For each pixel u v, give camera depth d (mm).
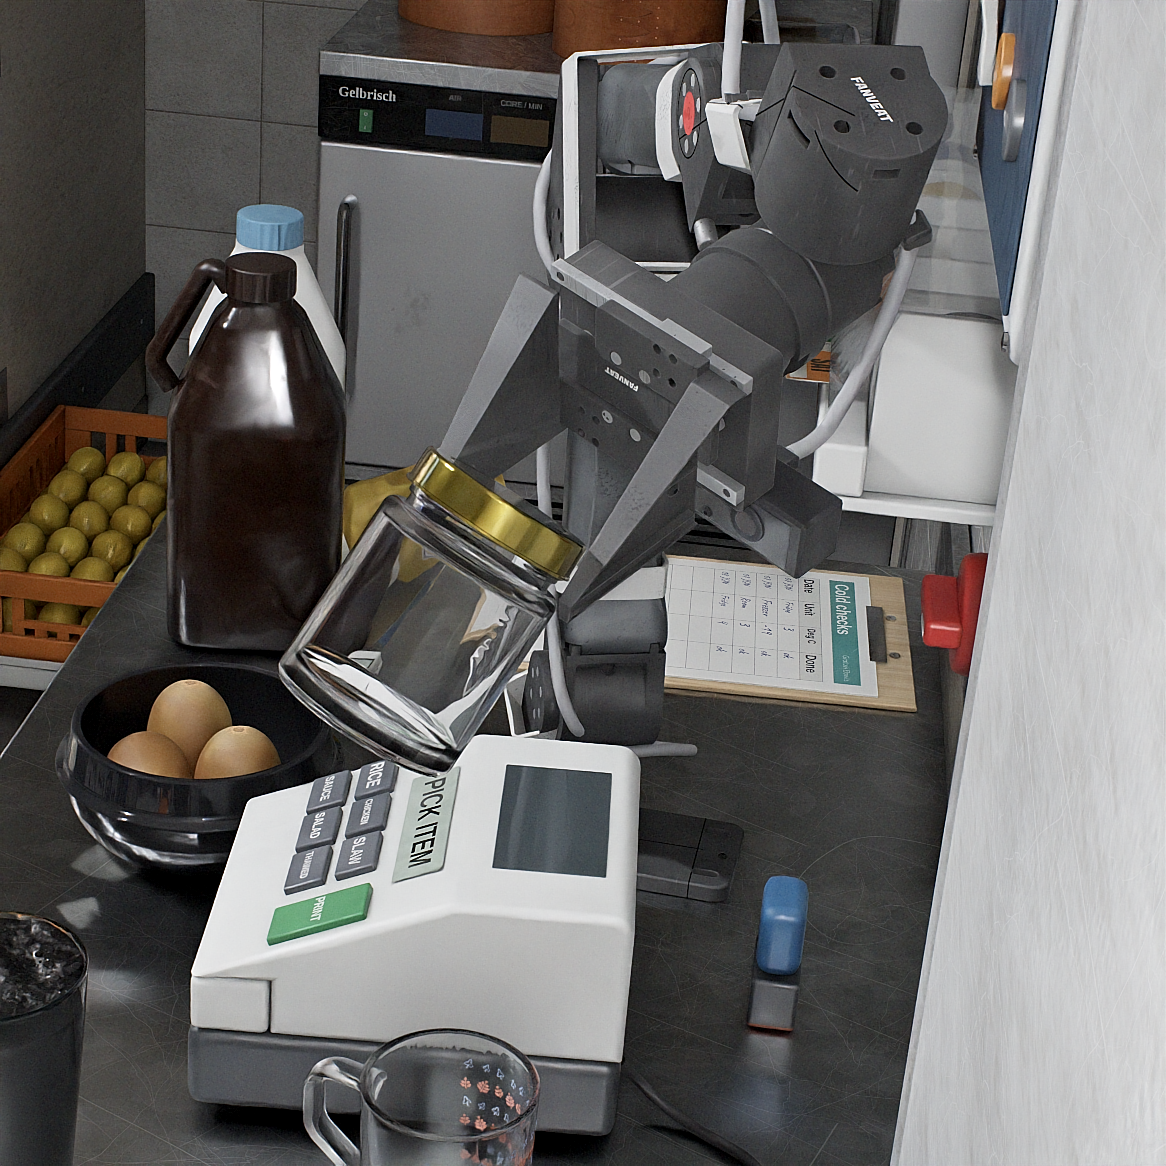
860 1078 1240
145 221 4114
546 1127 1166
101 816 1331
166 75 4002
